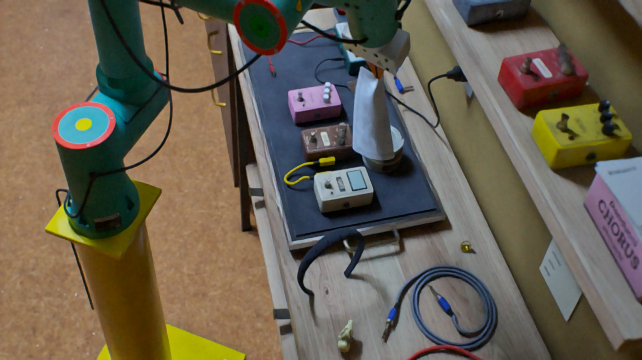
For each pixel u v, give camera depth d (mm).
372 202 1368
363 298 1260
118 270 1405
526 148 896
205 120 2697
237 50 1719
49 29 3021
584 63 1009
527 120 932
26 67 2845
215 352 2029
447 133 1562
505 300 1274
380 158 1200
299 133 1486
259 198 2047
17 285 2156
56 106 2701
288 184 1376
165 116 2699
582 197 845
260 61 1640
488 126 1349
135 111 1301
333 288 1270
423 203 1374
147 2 918
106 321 1538
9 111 2668
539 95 933
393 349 1194
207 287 2191
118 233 1342
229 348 2040
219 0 868
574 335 1128
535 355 1202
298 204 1353
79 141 1202
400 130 1510
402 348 1197
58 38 2983
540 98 938
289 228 1318
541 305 1226
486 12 1055
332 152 1409
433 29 1569
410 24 1714
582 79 942
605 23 950
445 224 1386
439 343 1201
